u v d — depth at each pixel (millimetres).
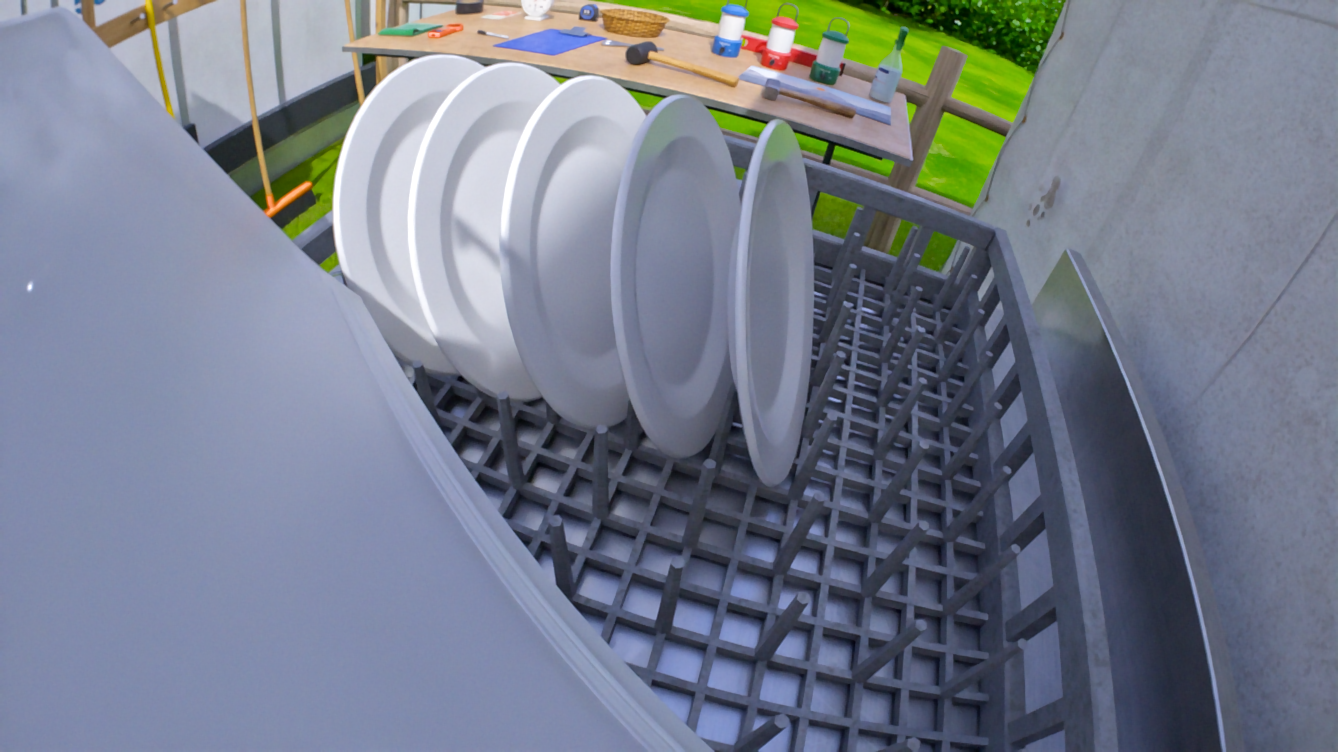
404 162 261
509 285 220
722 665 272
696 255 340
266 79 1563
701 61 1553
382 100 224
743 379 228
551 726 82
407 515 104
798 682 275
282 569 53
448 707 63
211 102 1311
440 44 1309
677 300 315
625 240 222
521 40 1416
